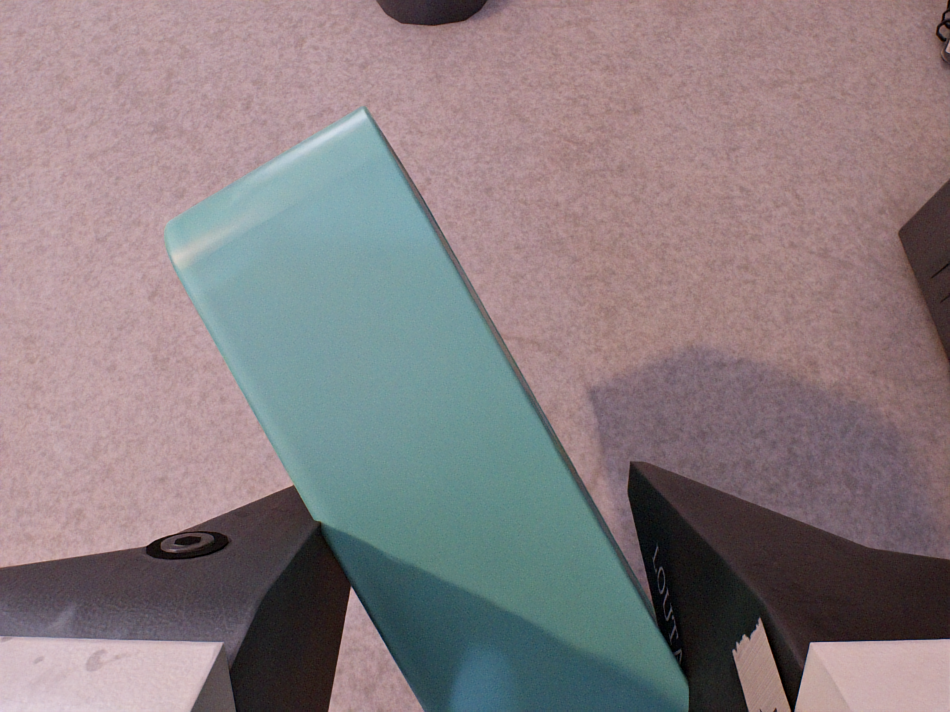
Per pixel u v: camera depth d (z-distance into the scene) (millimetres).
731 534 75
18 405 204
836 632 54
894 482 188
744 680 61
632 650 79
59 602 57
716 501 89
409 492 80
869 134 233
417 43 255
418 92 245
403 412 79
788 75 244
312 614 76
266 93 247
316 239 79
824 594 59
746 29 253
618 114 239
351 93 246
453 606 80
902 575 63
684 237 219
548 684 79
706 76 245
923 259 200
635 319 209
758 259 216
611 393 200
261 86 249
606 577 79
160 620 56
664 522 91
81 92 251
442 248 79
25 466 196
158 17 265
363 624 178
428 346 79
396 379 79
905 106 238
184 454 196
